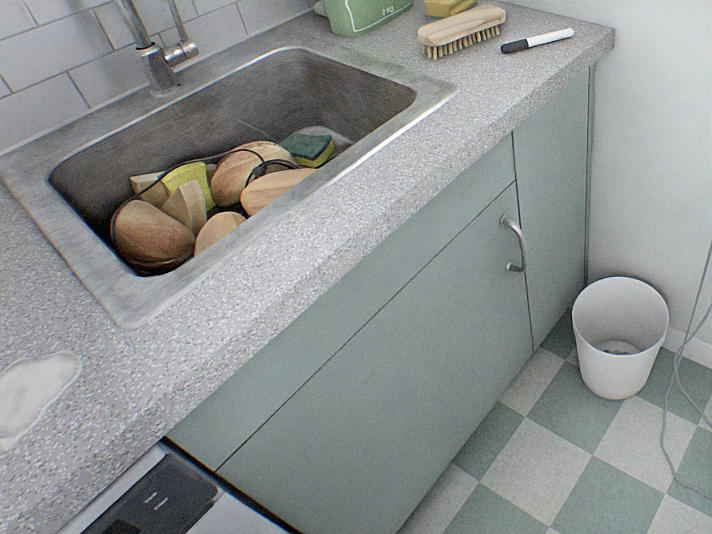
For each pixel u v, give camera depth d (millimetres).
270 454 559
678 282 1272
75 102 682
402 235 670
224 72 799
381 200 575
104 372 385
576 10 978
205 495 455
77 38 658
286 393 557
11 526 290
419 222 694
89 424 350
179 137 751
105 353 399
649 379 1373
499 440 1223
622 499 1122
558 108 946
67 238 498
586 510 1100
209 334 425
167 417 384
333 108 917
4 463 319
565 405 1306
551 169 1006
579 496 1125
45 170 588
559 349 1439
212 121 795
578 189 1160
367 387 698
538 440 1229
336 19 891
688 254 1199
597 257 1378
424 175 612
